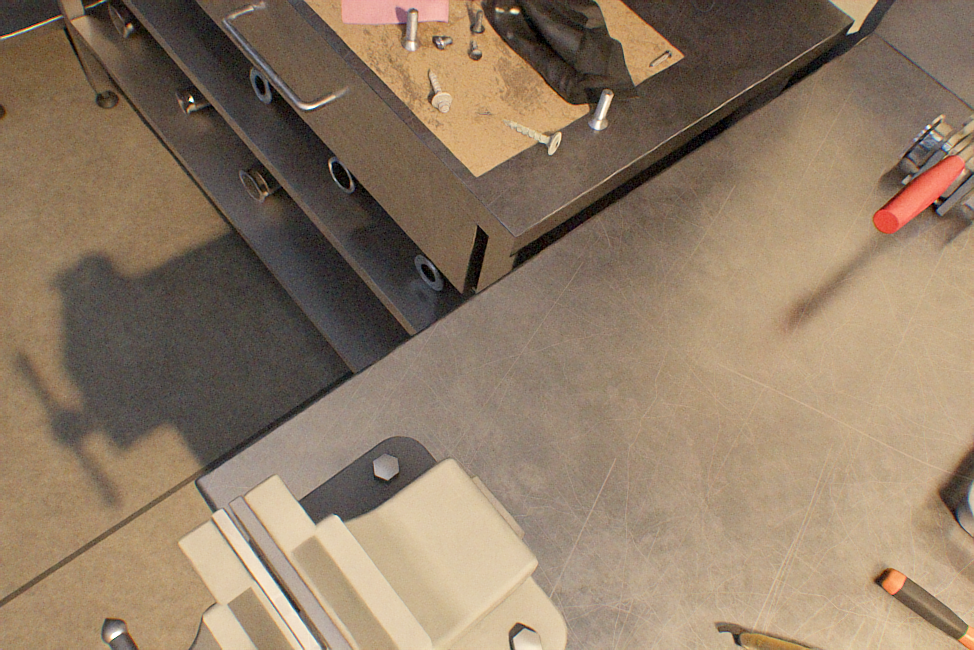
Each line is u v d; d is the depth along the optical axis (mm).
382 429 530
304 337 1545
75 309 1506
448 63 699
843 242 665
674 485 540
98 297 1524
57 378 1437
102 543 1315
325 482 494
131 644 404
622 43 743
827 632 507
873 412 590
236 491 497
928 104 764
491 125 671
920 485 566
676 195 664
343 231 1006
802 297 632
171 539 1333
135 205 1634
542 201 641
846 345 615
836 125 732
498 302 590
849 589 522
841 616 513
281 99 1095
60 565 1289
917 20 765
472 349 568
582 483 531
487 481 523
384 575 388
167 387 1458
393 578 392
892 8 777
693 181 674
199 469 1395
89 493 1350
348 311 1314
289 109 1089
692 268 630
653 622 494
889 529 547
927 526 552
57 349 1463
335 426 526
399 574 398
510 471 528
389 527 422
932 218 693
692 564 515
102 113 1733
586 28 715
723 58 754
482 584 419
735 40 769
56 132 1692
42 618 1250
